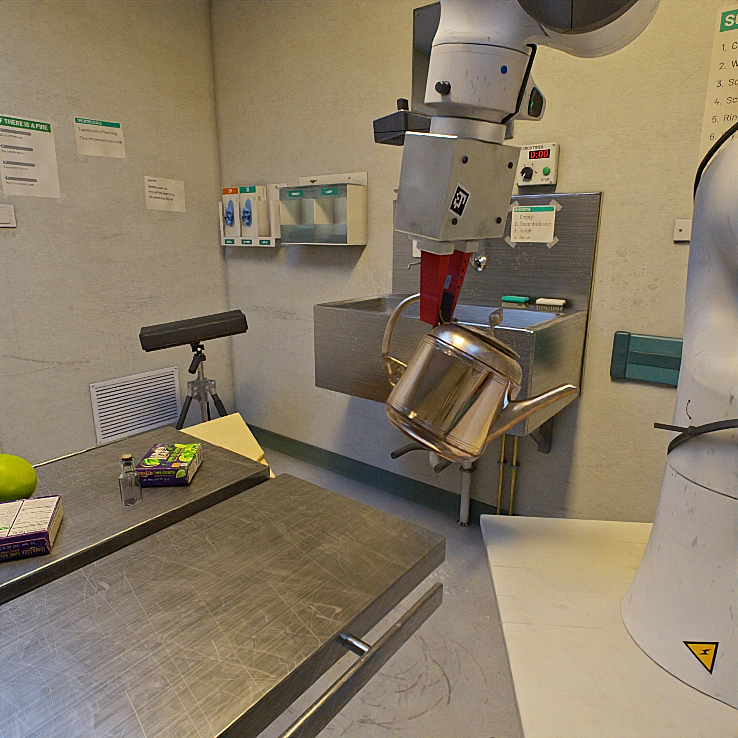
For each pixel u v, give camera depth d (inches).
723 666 13.83
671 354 63.28
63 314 89.56
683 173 59.70
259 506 26.18
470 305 73.40
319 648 17.28
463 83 17.43
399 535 23.70
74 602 19.31
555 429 75.07
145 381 103.03
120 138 92.38
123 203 94.65
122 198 94.37
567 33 14.63
